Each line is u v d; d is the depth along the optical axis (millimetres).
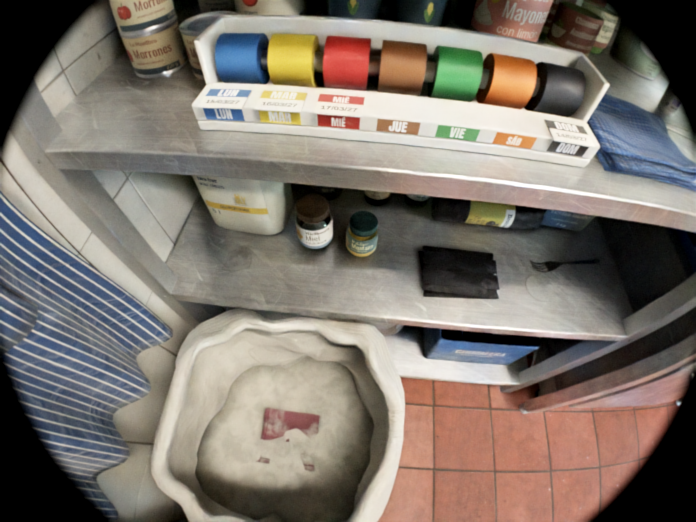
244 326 631
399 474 945
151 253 525
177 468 565
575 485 911
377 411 739
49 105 329
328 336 618
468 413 1054
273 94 297
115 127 317
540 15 361
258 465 749
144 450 595
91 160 306
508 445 994
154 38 340
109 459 396
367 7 396
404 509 888
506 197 301
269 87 308
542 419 1041
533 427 1026
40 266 325
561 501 885
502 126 285
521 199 300
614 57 496
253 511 687
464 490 918
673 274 581
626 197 284
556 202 298
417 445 994
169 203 639
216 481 717
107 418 449
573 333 580
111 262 488
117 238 439
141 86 366
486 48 315
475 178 287
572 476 929
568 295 626
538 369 881
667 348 524
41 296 323
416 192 308
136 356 536
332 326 629
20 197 311
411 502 899
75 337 350
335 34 321
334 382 871
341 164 290
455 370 991
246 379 866
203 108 291
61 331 327
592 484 907
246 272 631
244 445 771
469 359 970
